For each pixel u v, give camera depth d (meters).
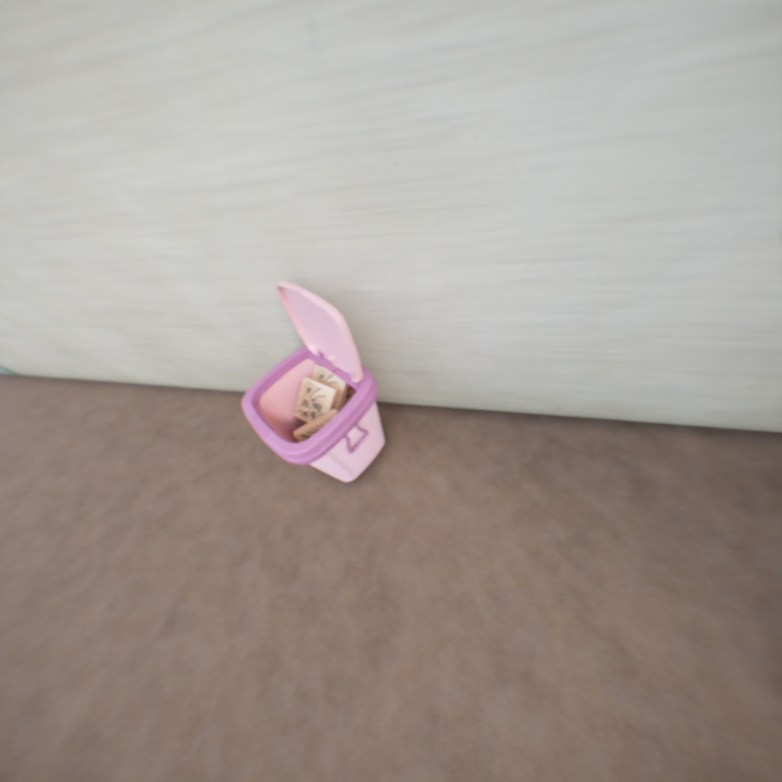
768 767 0.327
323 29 0.200
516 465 0.592
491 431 0.650
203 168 0.298
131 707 0.438
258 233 0.356
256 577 0.528
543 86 0.207
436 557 0.507
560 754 0.353
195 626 0.493
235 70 0.227
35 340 0.772
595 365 0.472
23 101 0.271
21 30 0.227
